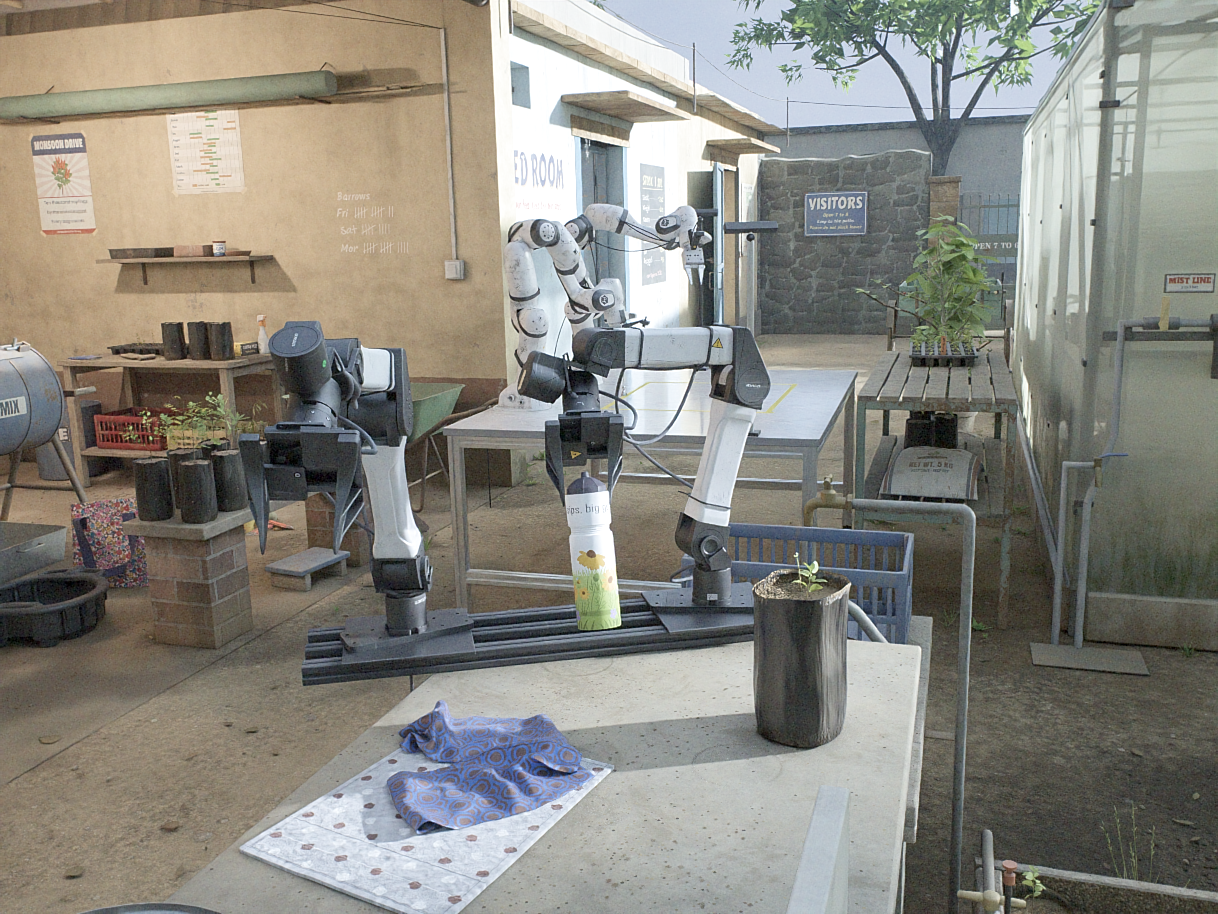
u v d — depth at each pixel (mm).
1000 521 3732
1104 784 2757
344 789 1289
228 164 6297
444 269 6005
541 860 1140
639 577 4503
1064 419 4177
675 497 5822
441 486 6207
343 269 6202
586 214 4627
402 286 6106
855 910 1042
